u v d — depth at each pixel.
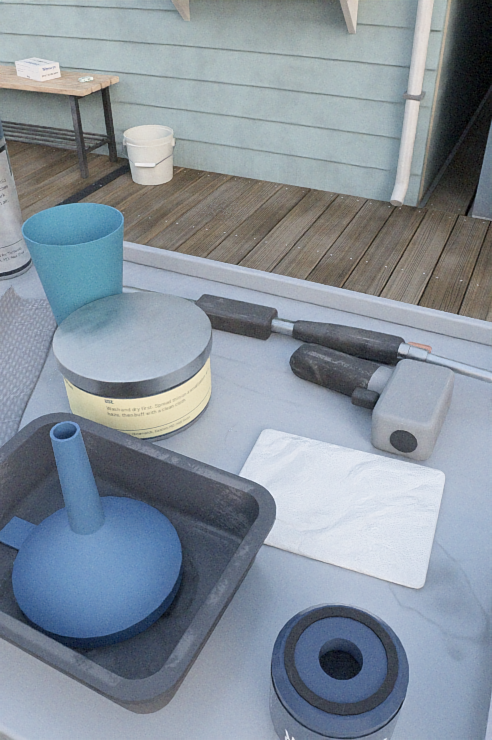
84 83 3.097
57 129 3.510
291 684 0.299
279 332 0.635
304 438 0.520
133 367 0.491
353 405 0.560
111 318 0.545
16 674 0.369
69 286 0.572
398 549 0.434
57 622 0.374
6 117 3.738
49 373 0.597
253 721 0.348
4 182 0.681
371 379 0.539
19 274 0.743
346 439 0.526
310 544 0.438
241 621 0.397
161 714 0.351
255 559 0.434
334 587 0.416
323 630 0.322
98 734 0.342
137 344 0.515
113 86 3.315
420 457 0.498
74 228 0.624
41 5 3.223
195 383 0.519
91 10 3.124
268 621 0.397
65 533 0.386
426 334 0.646
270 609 0.404
